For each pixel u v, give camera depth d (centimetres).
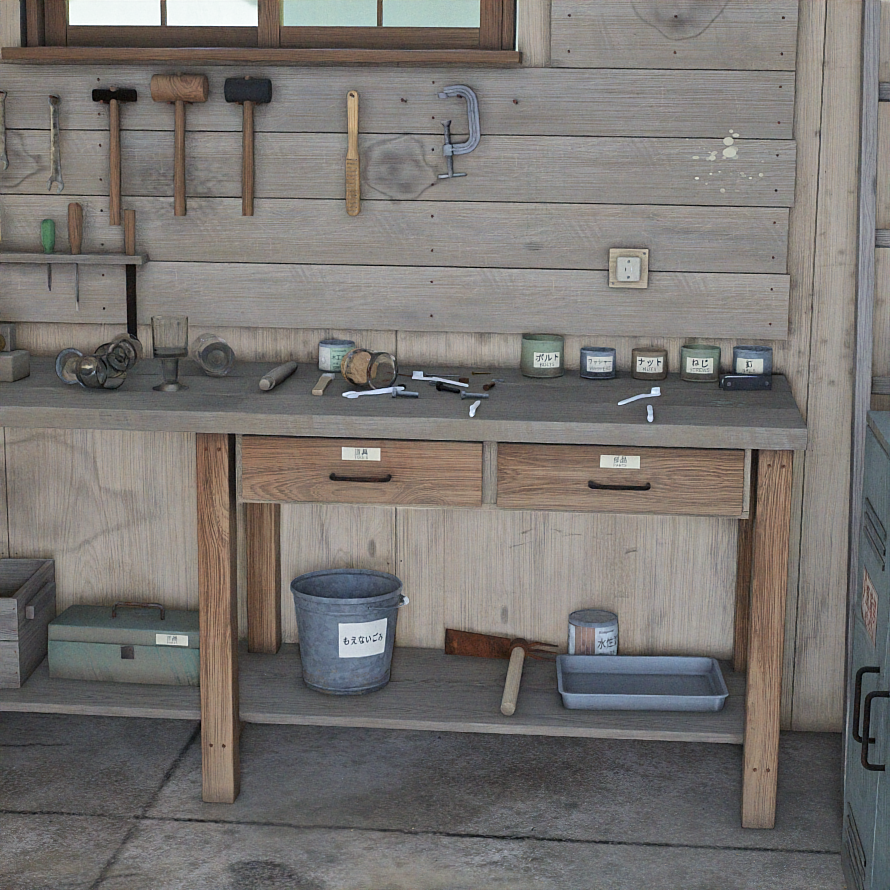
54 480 430.5
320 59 394.5
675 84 396.8
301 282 413.3
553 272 407.4
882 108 395.4
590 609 420.6
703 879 346.6
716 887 343.2
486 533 422.8
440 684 402.3
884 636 293.4
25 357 394.8
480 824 370.9
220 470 365.7
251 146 404.2
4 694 392.8
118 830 366.0
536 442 354.3
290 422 358.1
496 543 423.0
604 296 407.3
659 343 410.3
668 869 350.7
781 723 424.8
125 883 342.3
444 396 378.4
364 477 359.5
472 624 427.5
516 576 424.1
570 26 396.5
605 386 392.4
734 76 395.2
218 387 386.2
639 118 399.0
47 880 343.1
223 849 357.8
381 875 347.0
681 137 400.8
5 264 419.1
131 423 361.2
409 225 408.5
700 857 356.2
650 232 403.6
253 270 413.8
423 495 362.4
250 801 381.1
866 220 376.9
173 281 416.1
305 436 363.5
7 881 342.3
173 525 429.8
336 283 412.6
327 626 390.2
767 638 361.6
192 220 413.0
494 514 421.7
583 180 402.8
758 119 396.6
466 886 342.7
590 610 420.5
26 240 417.6
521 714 384.3
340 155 406.8
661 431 351.3
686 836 365.9
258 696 393.5
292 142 407.3
